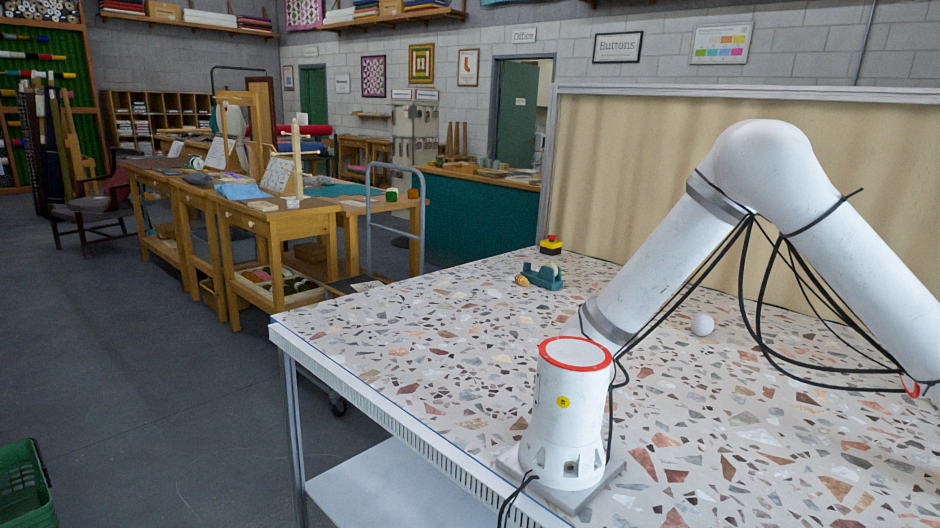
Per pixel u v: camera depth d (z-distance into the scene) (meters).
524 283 1.721
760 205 0.614
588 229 2.112
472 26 6.479
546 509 0.778
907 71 3.732
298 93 9.689
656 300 0.821
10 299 3.528
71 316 3.308
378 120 8.189
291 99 9.911
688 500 0.802
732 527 0.751
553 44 5.741
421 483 1.677
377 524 1.503
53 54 7.094
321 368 1.186
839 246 0.577
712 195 0.726
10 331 3.060
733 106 1.630
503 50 6.230
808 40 4.114
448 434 0.941
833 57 4.024
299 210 2.577
